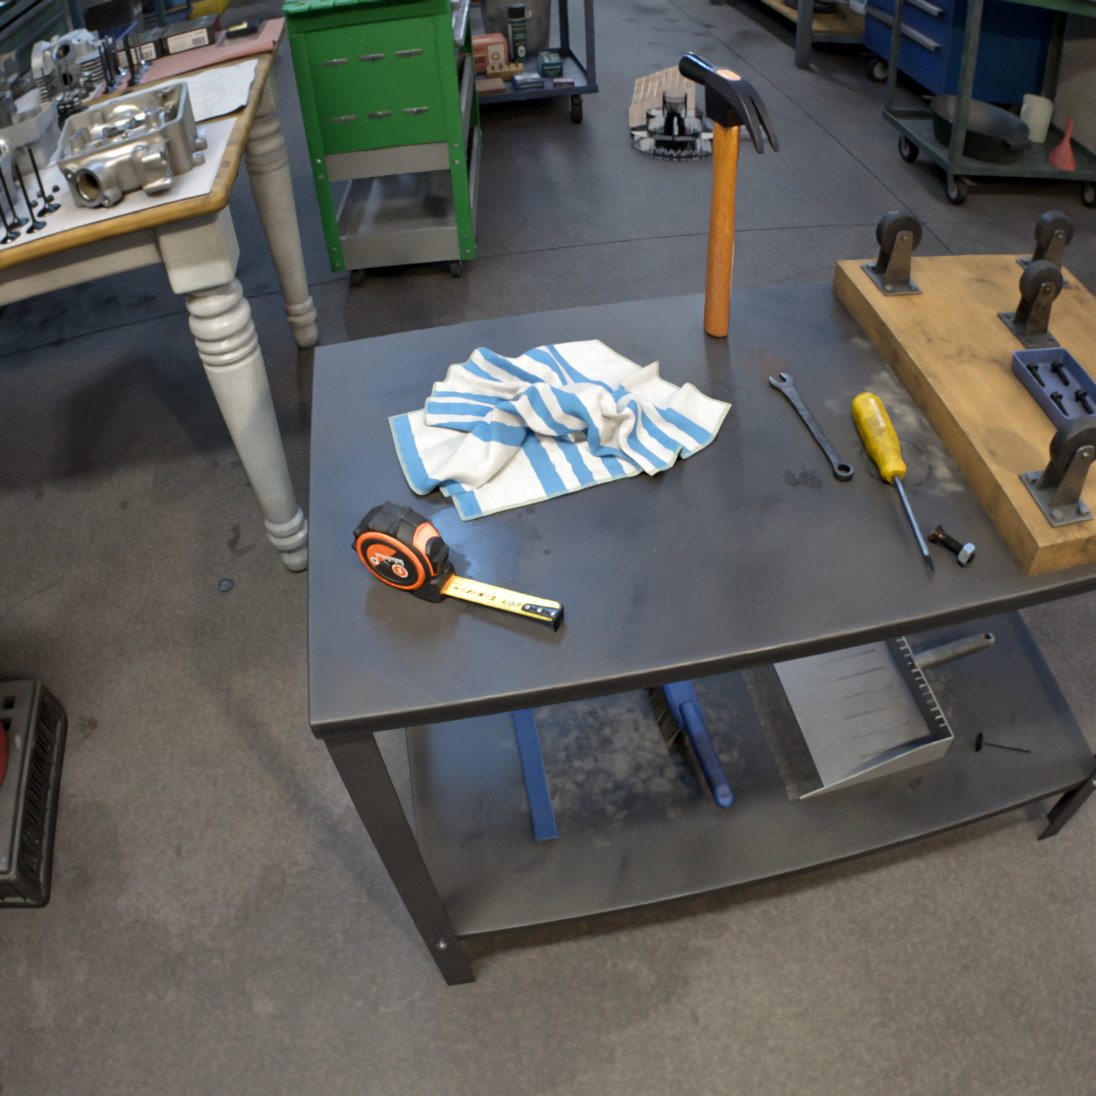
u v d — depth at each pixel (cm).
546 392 76.1
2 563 165.6
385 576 68.1
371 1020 106.7
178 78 137.8
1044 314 80.6
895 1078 96.2
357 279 220.2
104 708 141.4
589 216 243.2
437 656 64.9
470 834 106.3
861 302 88.5
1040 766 106.0
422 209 236.0
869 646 121.0
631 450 76.5
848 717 113.5
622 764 111.8
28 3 227.3
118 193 99.2
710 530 71.7
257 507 171.9
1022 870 113.9
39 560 165.6
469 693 62.7
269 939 114.6
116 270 112.9
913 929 110.4
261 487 143.3
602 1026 105.4
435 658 64.8
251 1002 108.0
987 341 82.1
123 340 217.4
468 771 112.2
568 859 103.5
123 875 120.7
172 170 103.5
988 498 70.9
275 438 138.6
